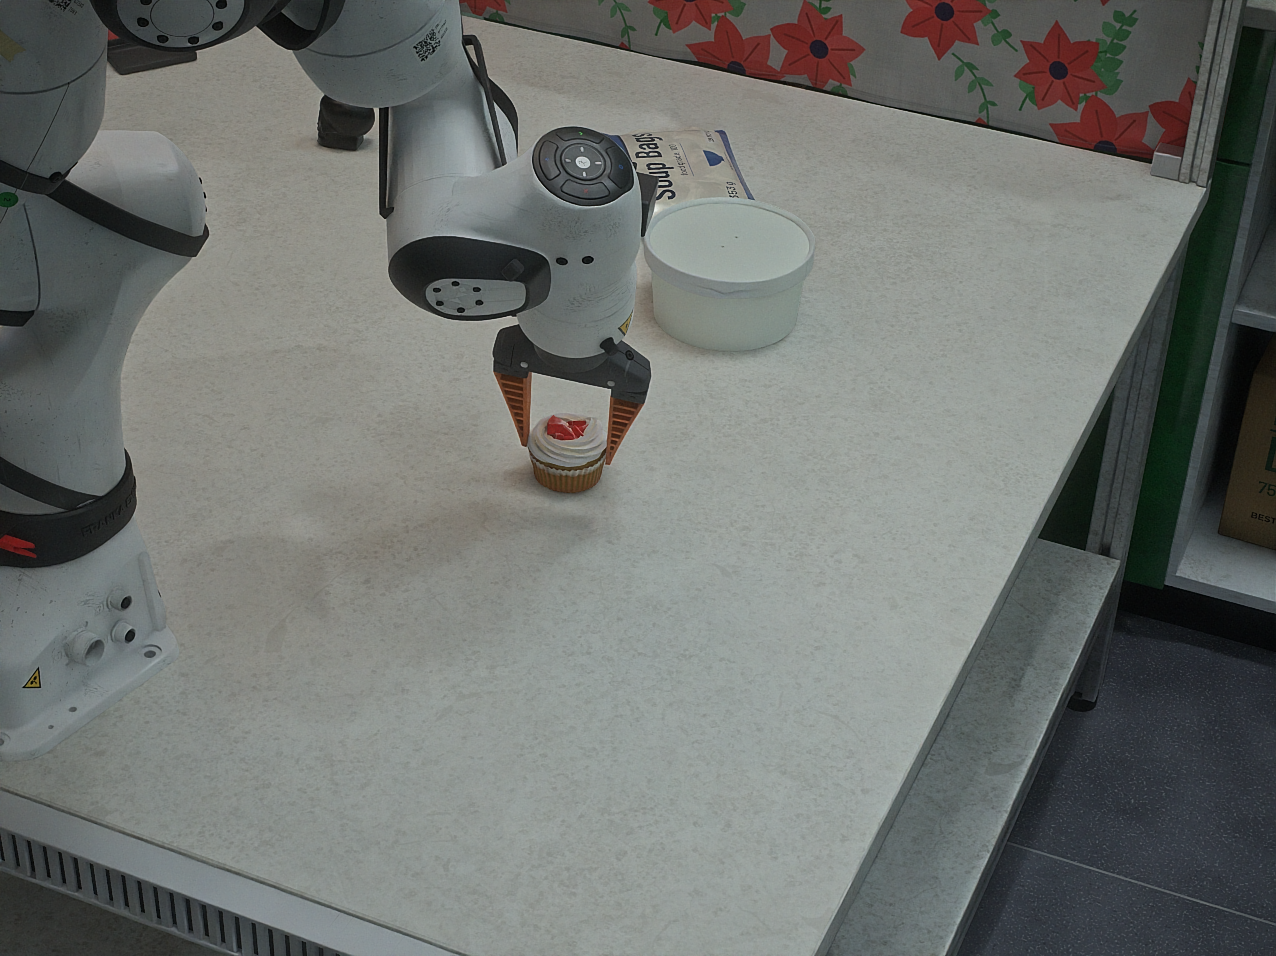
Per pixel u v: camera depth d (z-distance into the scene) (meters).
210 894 1.487
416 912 1.476
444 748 1.607
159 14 1.224
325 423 1.939
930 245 2.232
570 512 1.845
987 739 2.341
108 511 1.606
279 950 1.478
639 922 1.476
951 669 1.698
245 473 1.874
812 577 1.785
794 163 2.366
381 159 1.596
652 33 2.559
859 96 2.497
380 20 1.341
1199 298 2.564
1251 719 2.741
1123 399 2.494
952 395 2.009
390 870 1.507
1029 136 2.542
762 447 1.932
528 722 1.633
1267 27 2.349
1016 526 1.850
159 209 1.506
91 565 1.610
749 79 2.530
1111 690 2.777
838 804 1.573
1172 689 2.782
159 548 1.787
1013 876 2.509
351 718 1.630
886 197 2.311
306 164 2.327
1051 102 2.409
